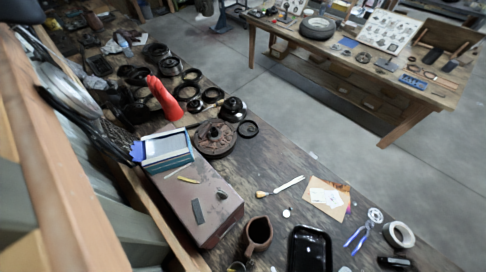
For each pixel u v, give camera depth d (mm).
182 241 679
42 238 235
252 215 887
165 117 1238
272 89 2754
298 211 898
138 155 668
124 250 445
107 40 1829
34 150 308
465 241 1609
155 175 720
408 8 4467
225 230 768
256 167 1034
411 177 1952
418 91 1491
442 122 2391
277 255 794
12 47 546
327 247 795
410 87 1519
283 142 1131
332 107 2542
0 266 217
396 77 1595
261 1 4697
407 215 1732
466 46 1668
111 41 1727
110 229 309
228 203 659
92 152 998
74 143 865
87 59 1592
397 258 740
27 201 257
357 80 2549
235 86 2792
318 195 939
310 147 2165
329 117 2436
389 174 1971
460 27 1571
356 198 935
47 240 232
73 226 242
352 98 2341
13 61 471
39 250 226
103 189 787
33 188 271
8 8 492
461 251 1566
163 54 1525
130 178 799
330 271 737
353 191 956
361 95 2374
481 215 1734
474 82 2859
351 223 868
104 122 878
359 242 817
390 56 1782
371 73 1649
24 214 238
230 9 4046
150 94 1333
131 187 986
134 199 949
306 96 2668
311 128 2329
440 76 1583
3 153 305
